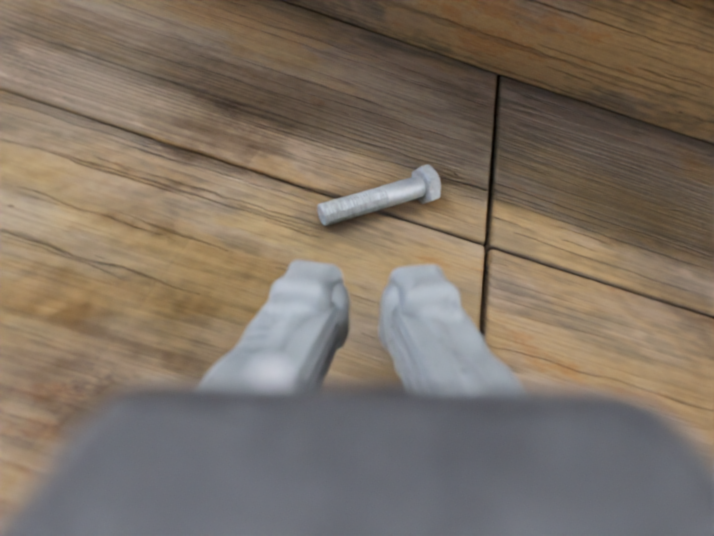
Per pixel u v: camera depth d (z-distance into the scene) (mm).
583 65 294
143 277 154
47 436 120
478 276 192
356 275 176
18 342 132
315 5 304
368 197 188
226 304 155
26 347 132
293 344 78
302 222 187
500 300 186
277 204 190
